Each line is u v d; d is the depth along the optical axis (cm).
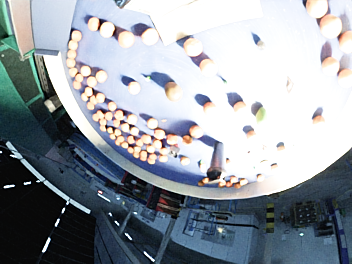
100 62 44.4
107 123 86.3
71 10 19.2
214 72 32.0
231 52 27.8
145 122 68.5
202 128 56.9
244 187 84.8
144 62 40.2
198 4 17.9
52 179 964.1
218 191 103.1
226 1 15.5
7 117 33.4
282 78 25.3
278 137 42.1
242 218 458.6
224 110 45.1
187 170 96.6
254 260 390.0
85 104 78.0
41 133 101.8
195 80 40.2
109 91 58.5
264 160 55.6
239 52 26.7
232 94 38.7
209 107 41.9
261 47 21.1
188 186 123.2
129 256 469.0
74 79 59.1
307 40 12.4
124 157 130.5
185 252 756.9
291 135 37.7
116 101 63.1
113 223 1103.3
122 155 128.1
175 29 26.7
